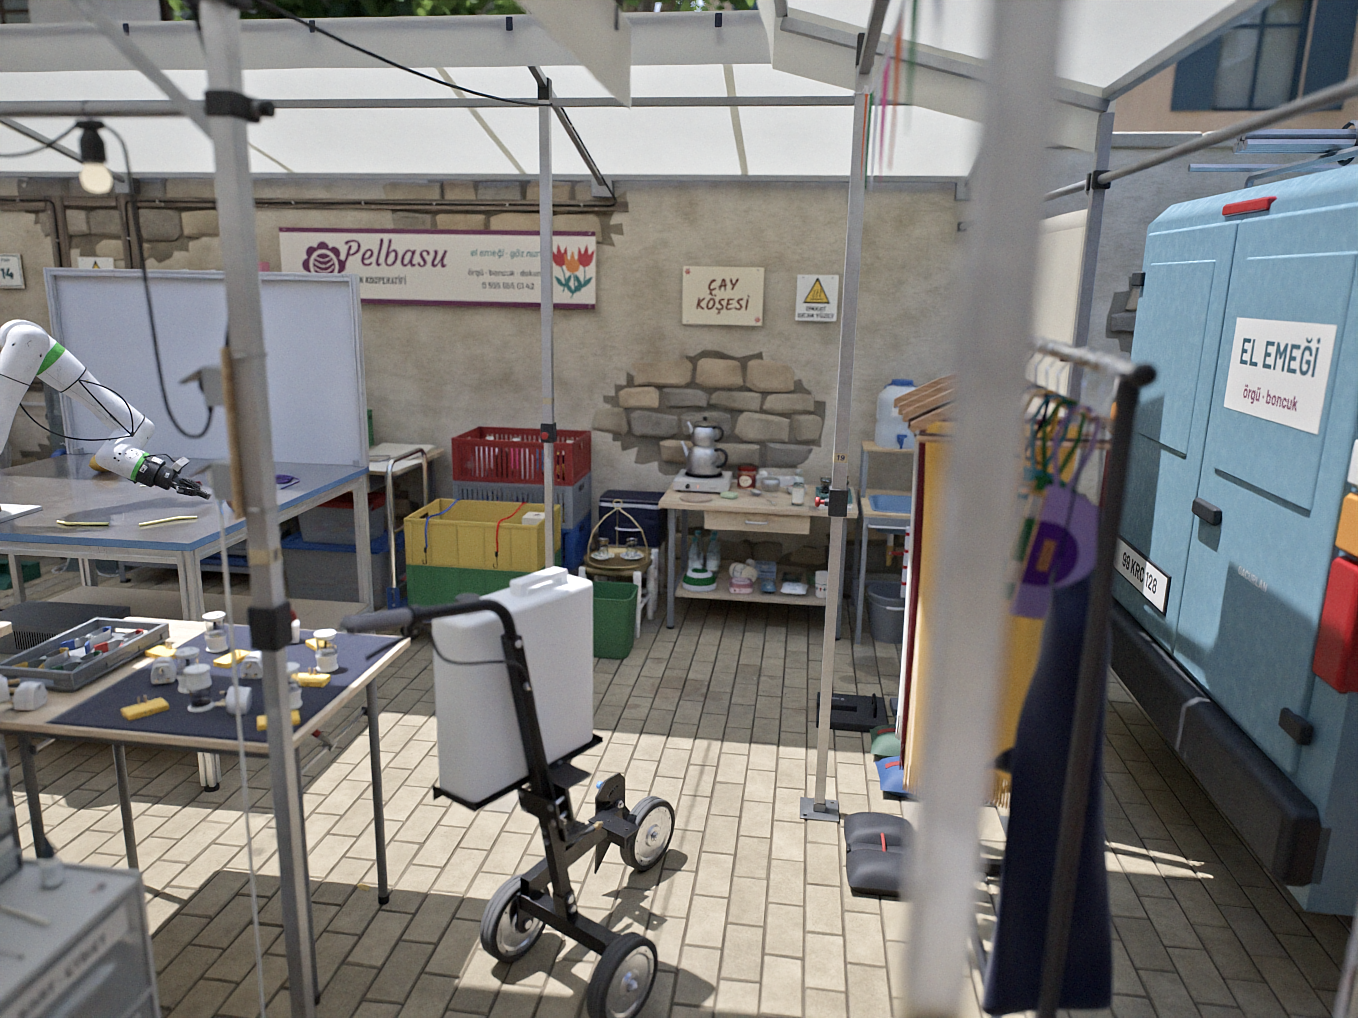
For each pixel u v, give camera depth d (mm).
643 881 2598
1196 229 2865
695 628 4499
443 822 2859
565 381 4904
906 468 4747
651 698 3737
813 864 2688
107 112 1541
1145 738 3484
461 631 1838
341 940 2343
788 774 3178
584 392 4900
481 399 4986
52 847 1502
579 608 2081
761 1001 2175
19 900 1477
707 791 3062
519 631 1942
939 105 2474
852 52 2483
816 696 3785
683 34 3085
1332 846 2075
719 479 4566
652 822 2628
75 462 3928
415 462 4614
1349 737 2017
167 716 1972
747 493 4543
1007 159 506
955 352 560
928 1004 629
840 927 2427
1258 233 2462
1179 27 1869
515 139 4208
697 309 4694
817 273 4599
